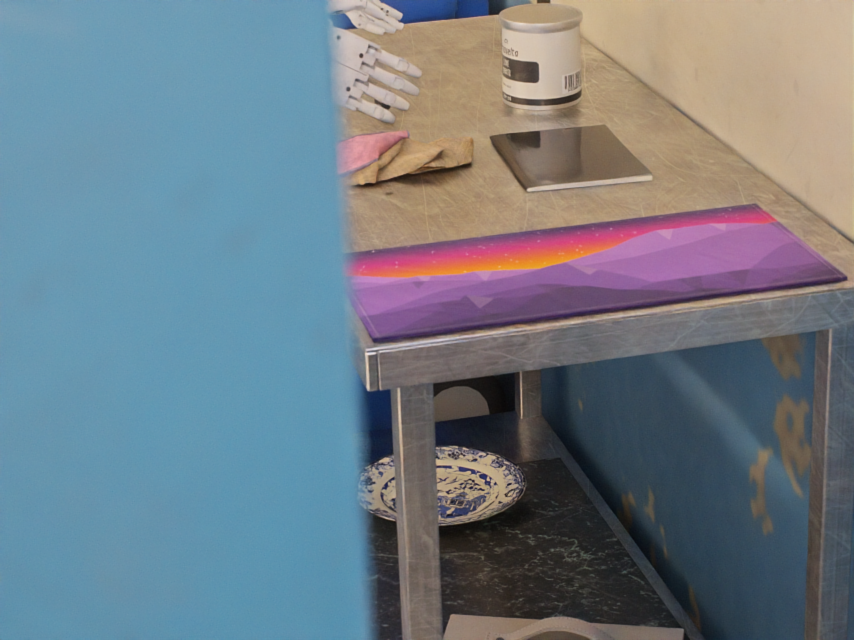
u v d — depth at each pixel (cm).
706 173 238.5
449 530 298.3
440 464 315.3
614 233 220.0
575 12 265.2
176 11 43.7
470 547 293.3
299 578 49.4
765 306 203.1
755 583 260.1
